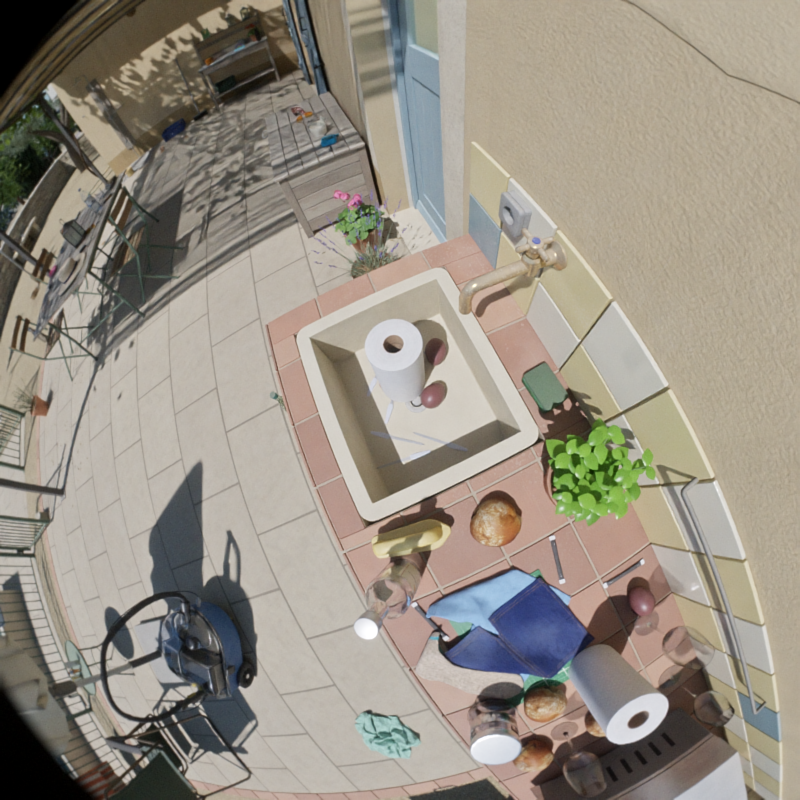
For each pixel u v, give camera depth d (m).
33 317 1.868
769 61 0.084
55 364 1.653
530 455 0.698
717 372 0.328
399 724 1.108
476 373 0.875
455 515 0.659
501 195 0.546
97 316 1.804
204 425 1.564
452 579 0.619
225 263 1.903
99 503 1.343
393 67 1.041
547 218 0.506
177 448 1.515
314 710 1.114
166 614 1.189
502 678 0.534
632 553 0.634
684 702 0.495
